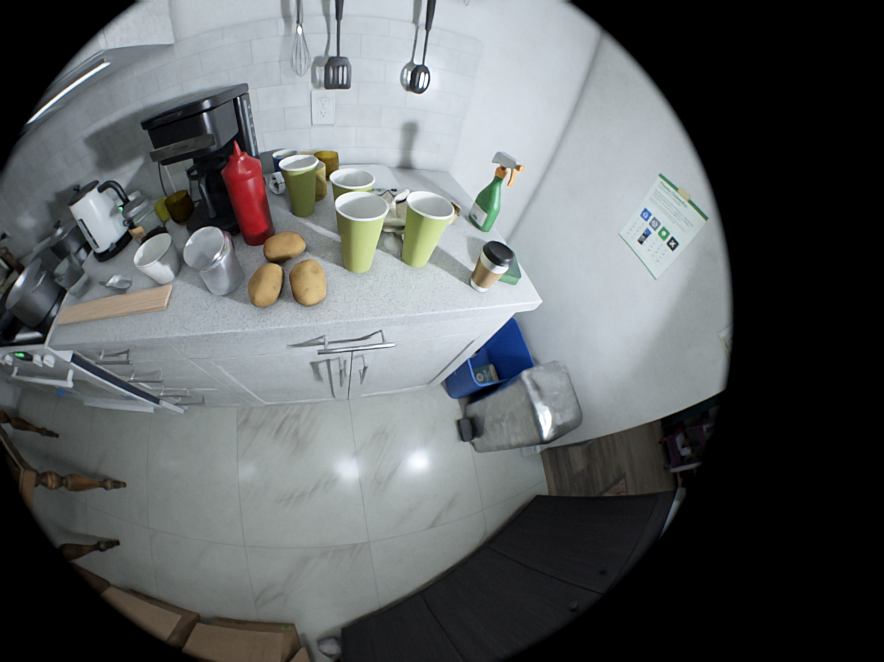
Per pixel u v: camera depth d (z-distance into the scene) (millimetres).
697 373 231
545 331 955
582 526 425
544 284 940
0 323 288
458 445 1096
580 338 743
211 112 303
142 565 555
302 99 538
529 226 977
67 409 942
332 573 727
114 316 400
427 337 620
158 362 559
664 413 330
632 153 353
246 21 303
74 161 411
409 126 646
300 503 924
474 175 826
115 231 488
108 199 439
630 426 458
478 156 751
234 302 437
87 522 576
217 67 392
